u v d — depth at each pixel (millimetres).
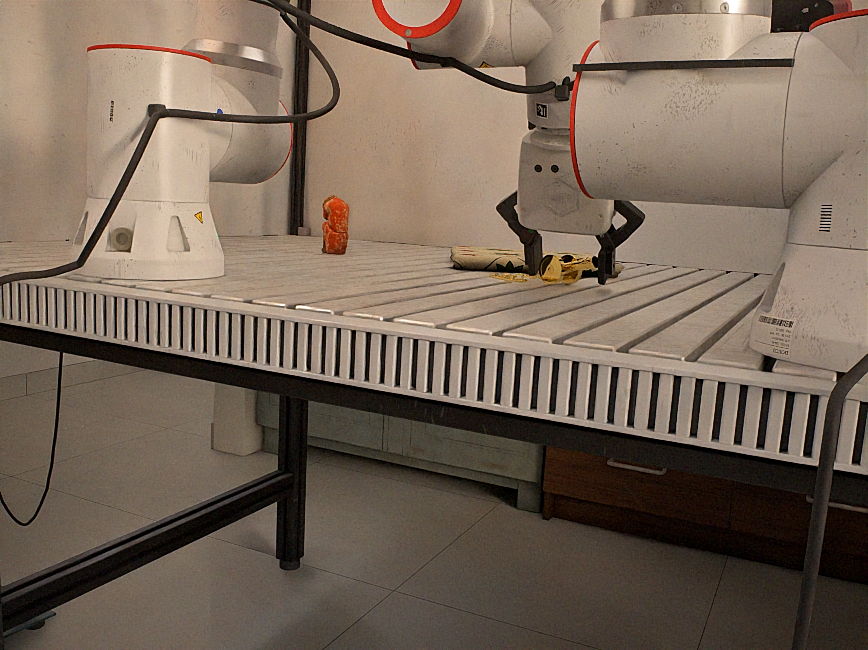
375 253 1274
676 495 1940
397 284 831
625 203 844
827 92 479
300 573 1744
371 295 726
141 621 1509
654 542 2010
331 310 620
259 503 1616
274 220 1668
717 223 1331
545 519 2119
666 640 1546
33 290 728
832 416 411
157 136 747
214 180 898
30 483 2164
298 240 1513
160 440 2604
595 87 552
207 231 797
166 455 2461
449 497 2247
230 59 860
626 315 685
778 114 493
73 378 3235
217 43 864
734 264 1329
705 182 539
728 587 1782
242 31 868
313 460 2496
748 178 521
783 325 506
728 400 465
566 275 935
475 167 1520
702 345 569
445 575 1774
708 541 1968
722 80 511
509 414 576
